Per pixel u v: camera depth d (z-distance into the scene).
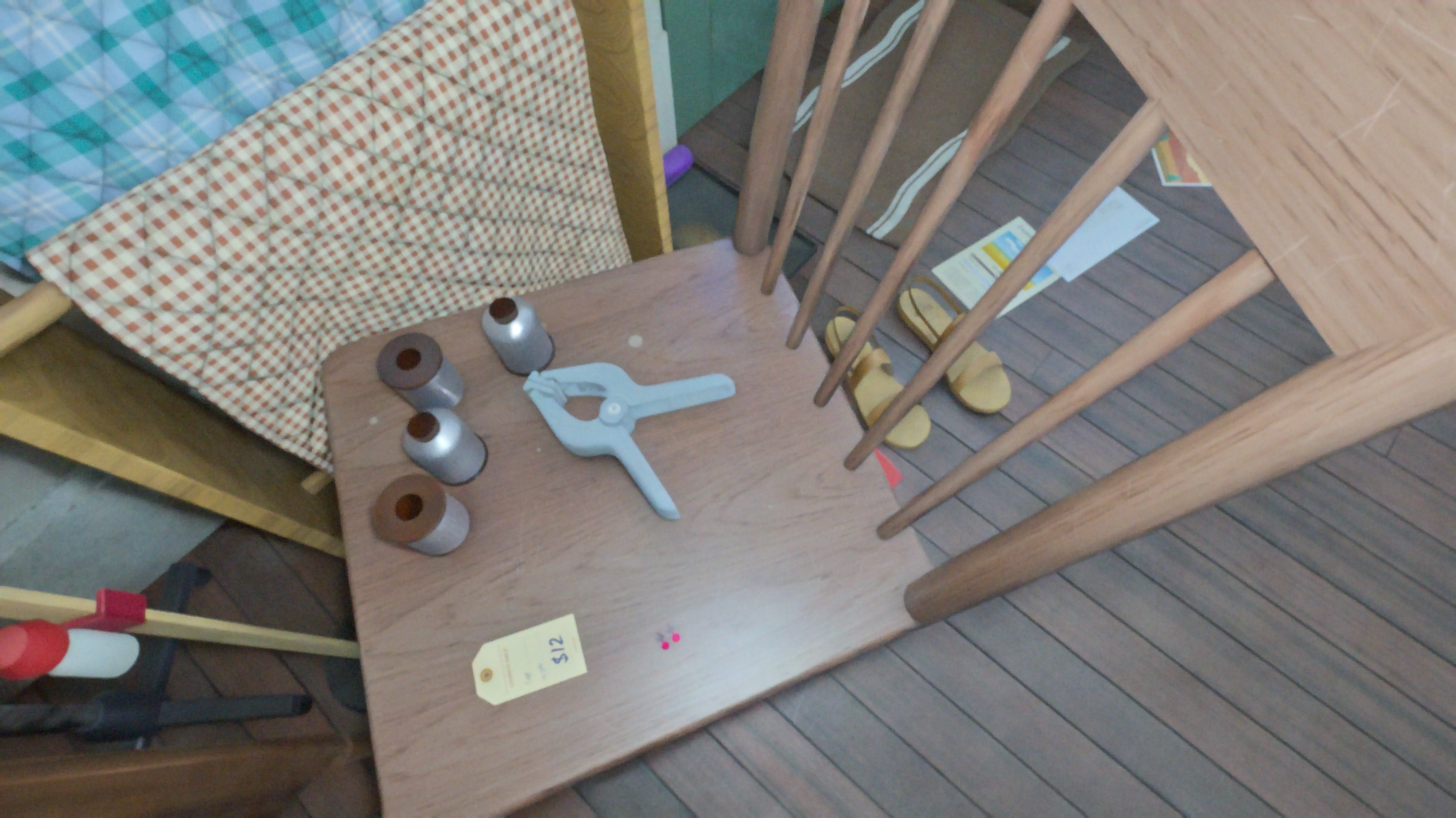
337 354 0.598
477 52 0.521
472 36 0.514
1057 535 0.320
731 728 0.880
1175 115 0.230
